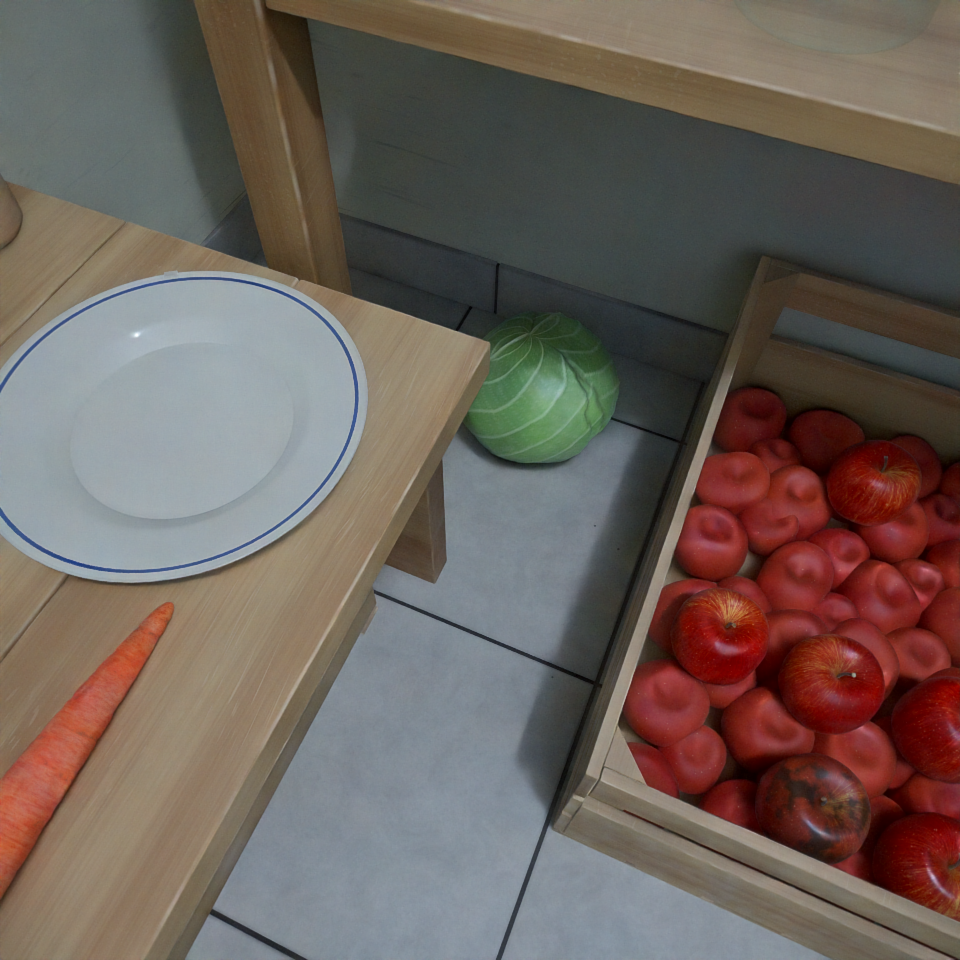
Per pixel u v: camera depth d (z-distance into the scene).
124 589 0.431
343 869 0.647
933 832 0.537
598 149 0.749
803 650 0.612
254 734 0.391
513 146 0.784
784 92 0.348
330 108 0.839
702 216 0.760
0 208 0.556
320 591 0.432
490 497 0.839
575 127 0.740
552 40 0.372
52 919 0.347
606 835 0.593
